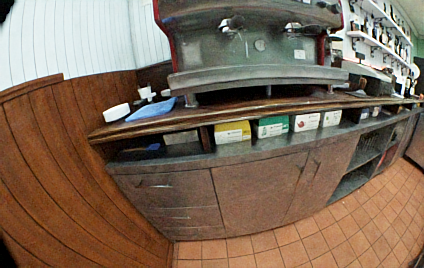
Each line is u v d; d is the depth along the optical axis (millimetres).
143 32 641
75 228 192
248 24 430
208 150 460
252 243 800
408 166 701
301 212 722
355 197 849
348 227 640
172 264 667
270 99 412
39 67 120
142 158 462
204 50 472
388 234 344
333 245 576
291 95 444
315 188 598
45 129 169
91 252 203
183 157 446
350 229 615
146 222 613
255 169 469
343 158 519
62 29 159
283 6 275
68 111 264
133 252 405
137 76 757
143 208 553
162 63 733
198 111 376
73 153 276
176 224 637
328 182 597
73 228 185
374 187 820
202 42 456
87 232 232
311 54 491
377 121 466
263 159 454
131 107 565
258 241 806
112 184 448
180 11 274
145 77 769
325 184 600
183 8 270
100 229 295
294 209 677
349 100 368
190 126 364
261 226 733
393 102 387
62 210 173
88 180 321
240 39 460
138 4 536
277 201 596
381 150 680
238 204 568
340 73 345
